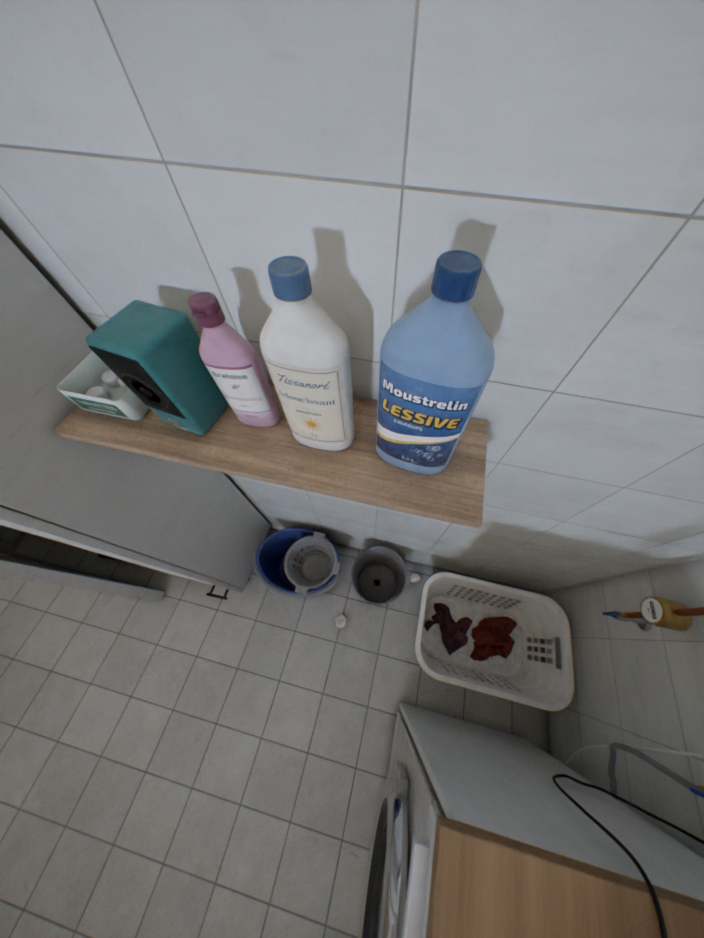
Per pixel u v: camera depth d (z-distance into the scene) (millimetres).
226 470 456
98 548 614
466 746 848
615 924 390
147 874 994
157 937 932
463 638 1299
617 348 348
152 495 719
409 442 383
